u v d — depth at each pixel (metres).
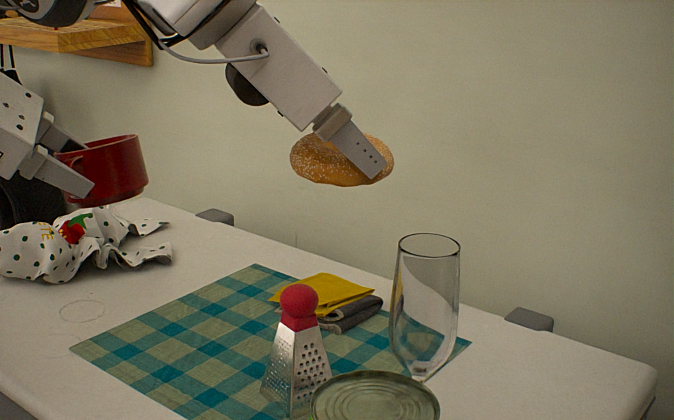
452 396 0.794
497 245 1.048
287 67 0.543
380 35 1.072
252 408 0.765
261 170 1.296
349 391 0.601
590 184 0.940
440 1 0.998
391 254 1.170
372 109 1.117
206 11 0.482
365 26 1.083
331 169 0.596
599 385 0.814
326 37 1.132
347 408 0.580
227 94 1.296
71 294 0.996
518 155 0.991
